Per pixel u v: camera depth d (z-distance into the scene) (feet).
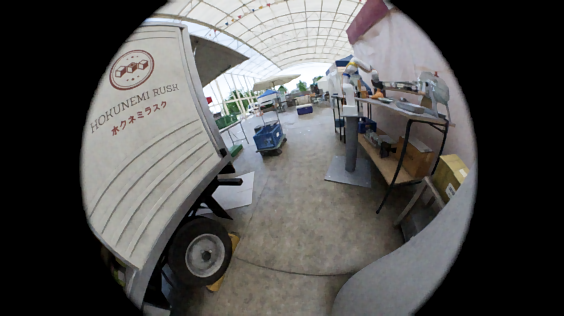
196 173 1.738
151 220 0.786
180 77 1.144
